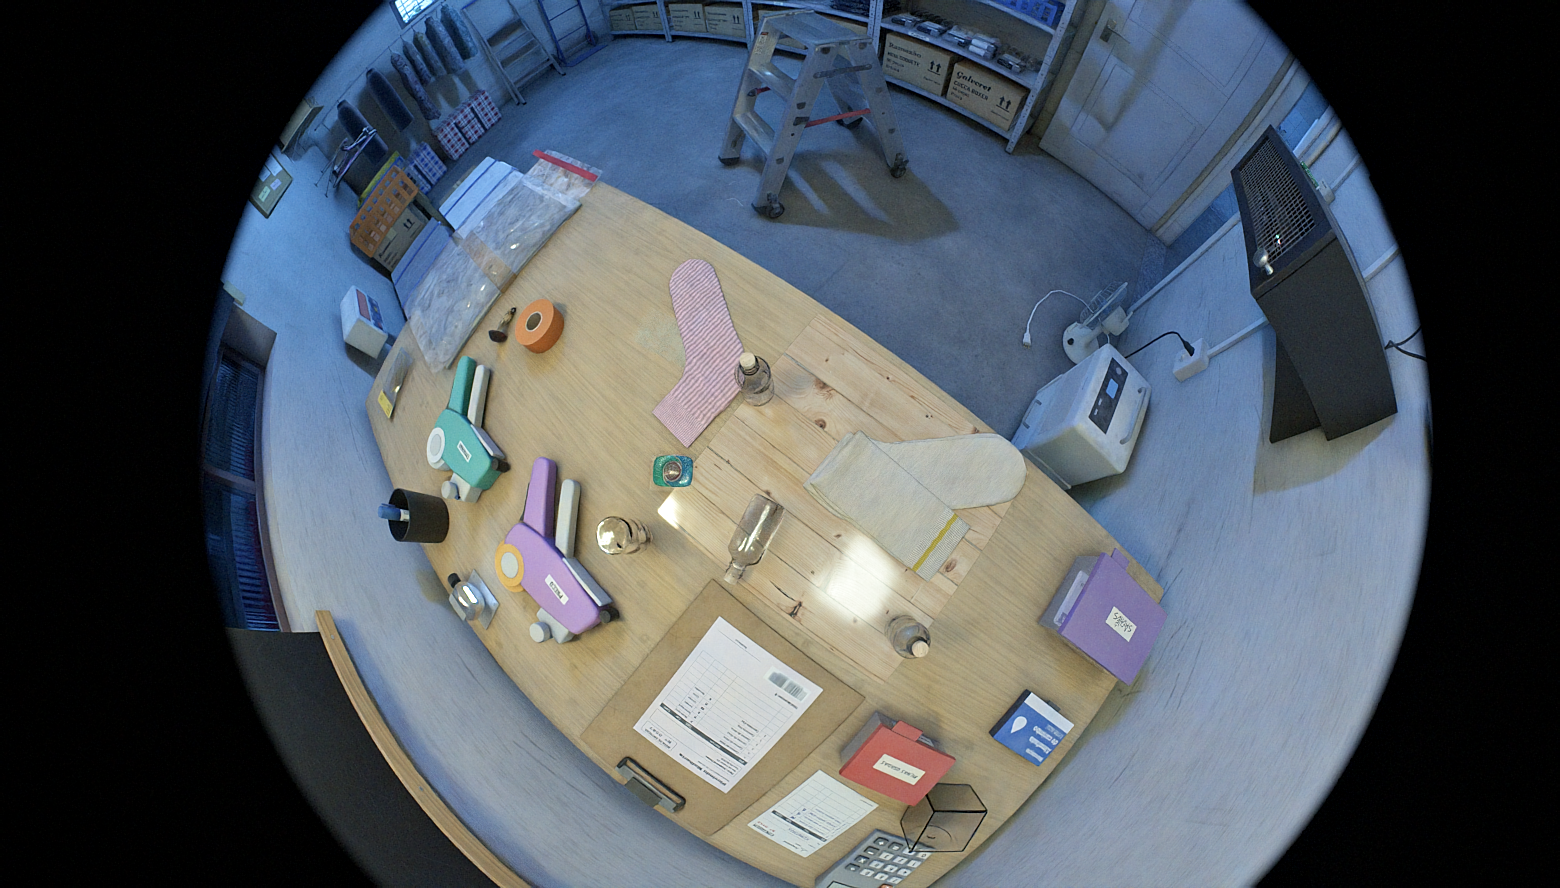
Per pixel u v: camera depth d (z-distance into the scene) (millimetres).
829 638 460
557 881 178
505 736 338
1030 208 1613
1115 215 1645
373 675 205
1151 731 364
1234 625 333
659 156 1667
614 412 512
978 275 1520
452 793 182
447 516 474
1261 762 124
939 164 1652
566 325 538
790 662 451
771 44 1052
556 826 262
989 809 402
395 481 488
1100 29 760
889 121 1297
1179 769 256
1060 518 487
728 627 458
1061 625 403
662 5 1603
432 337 532
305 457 261
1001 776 415
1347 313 121
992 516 488
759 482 495
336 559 253
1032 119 1639
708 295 539
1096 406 905
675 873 304
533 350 518
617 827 332
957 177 1636
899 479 487
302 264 338
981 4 1102
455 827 137
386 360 539
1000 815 398
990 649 456
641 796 391
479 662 416
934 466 495
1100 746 441
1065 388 1102
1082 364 1059
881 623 463
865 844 385
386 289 1041
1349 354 143
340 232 691
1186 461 687
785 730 432
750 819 405
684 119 1734
